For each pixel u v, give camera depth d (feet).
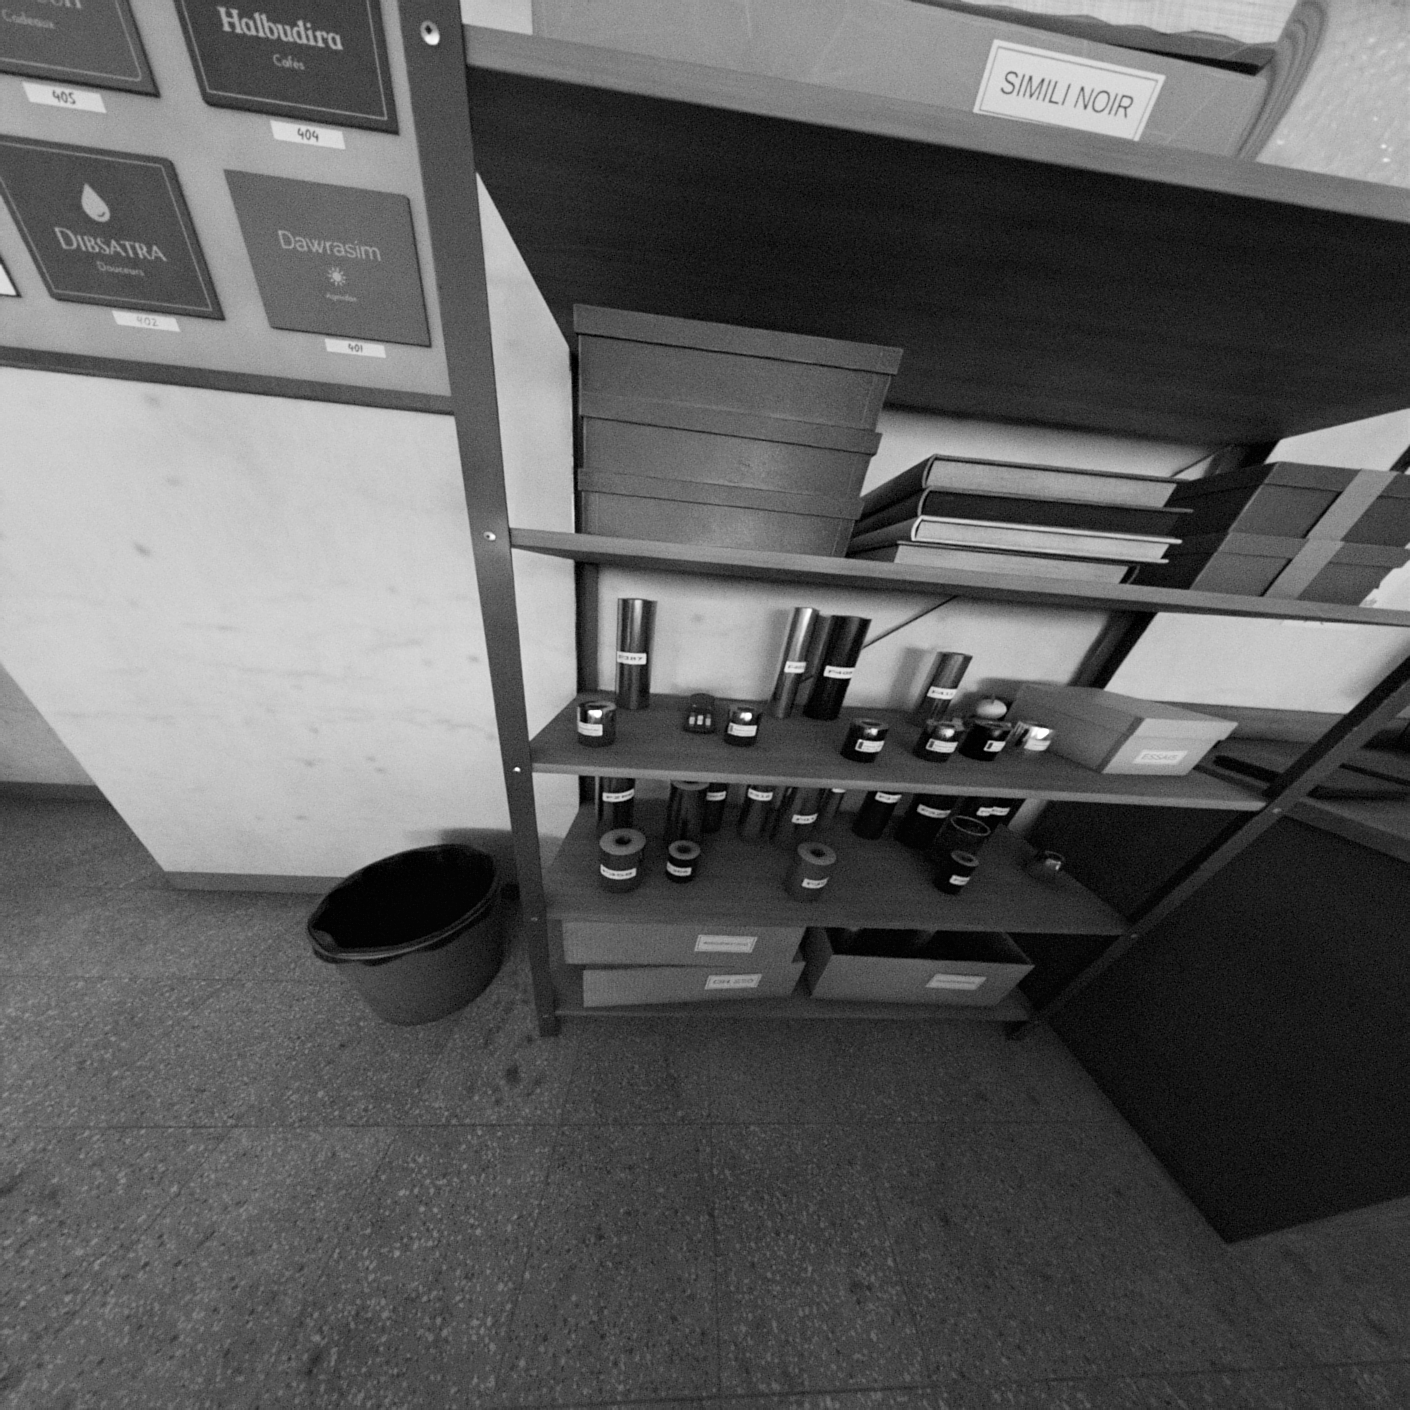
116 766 2.830
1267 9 0.753
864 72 0.779
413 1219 1.832
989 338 1.354
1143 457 2.056
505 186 0.962
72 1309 1.552
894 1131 2.280
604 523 1.222
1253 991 1.974
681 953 2.315
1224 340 1.268
